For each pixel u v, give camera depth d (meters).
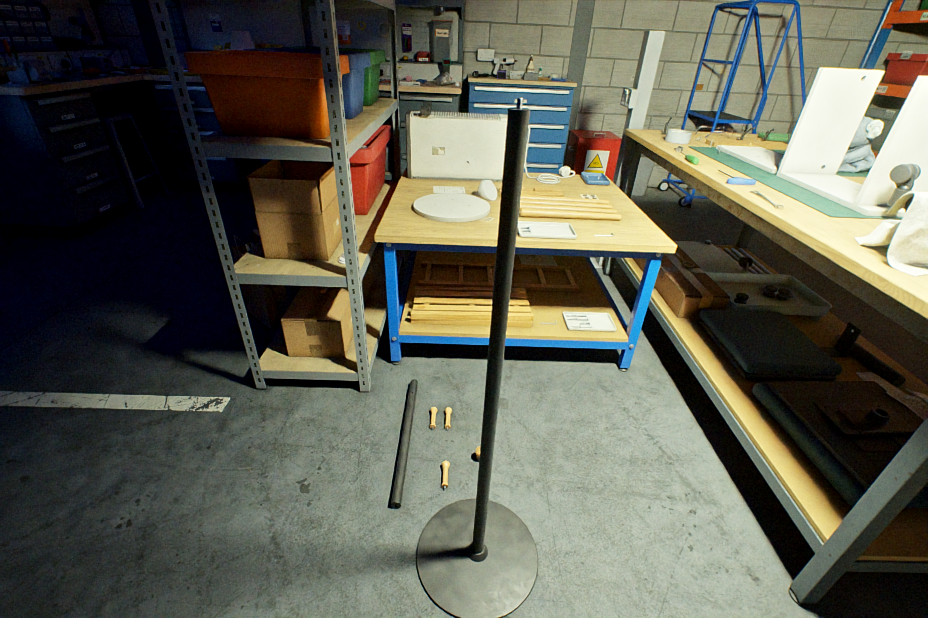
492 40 3.828
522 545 1.252
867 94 1.439
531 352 2.042
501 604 1.120
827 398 1.409
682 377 1.932
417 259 2.424
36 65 2.441
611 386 1.862
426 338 1.851
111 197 3.090
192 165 3.676
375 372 1.877
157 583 1.136
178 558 1.191
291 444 1.534
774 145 2.038
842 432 1.265
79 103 2.807
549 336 1.847
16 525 1.250
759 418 1.427
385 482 1.419
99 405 1.652
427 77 3.785
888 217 1.229
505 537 1.269
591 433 1.633
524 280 2.264
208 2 3.638
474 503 1.360
